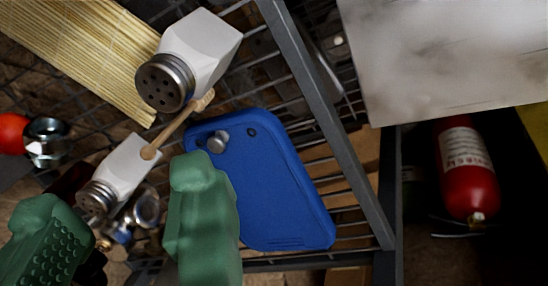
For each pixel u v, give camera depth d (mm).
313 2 1091
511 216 856
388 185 510
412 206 1279
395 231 436
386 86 290
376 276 397
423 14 249
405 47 267
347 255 457
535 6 228
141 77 231
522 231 1159
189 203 120
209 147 339
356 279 1105
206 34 264
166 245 108
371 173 1067
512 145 1202
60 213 136
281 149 342
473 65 261
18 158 498
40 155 407
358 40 273
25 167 503
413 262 1263
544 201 877
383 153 577
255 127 334
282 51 296
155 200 426
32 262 119
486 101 275
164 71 222
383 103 301
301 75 306
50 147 405
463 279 1125
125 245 397
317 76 317
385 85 290
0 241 497
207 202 120
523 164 1055
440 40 256
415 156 1327
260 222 424
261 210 409
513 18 235
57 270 128
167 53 234
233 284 101
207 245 104
